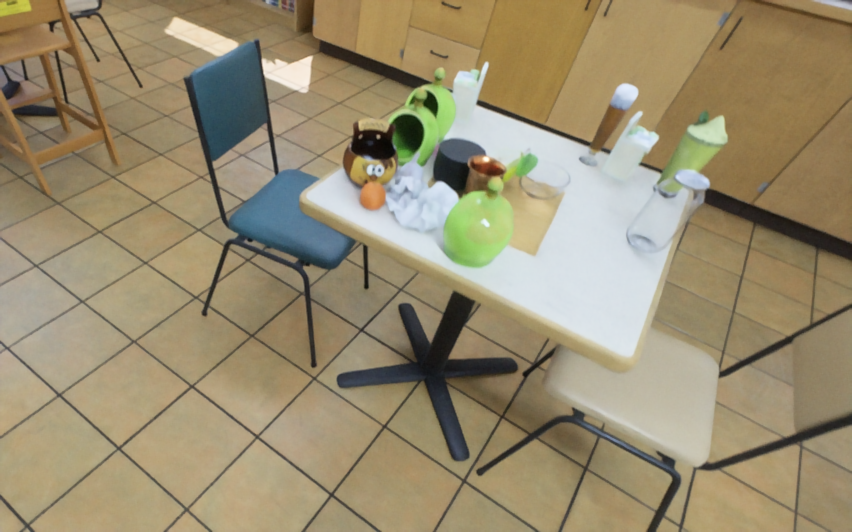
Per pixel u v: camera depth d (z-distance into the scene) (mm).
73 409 1487
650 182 1166
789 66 2036
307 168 2465
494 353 1778
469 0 2615
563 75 2560
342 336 1767
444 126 1142
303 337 1748
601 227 1027
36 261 1875
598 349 803
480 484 1444
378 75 3279
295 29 3646
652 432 1074
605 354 800
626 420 1089
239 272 1935
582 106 2594
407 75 3166
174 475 1380
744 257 2301
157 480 1367
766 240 2409
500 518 1382
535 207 1052
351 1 3017
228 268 1944
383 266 2034
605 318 849
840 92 1992
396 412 1581
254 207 1469
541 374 1734
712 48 2146
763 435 1648
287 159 2503
